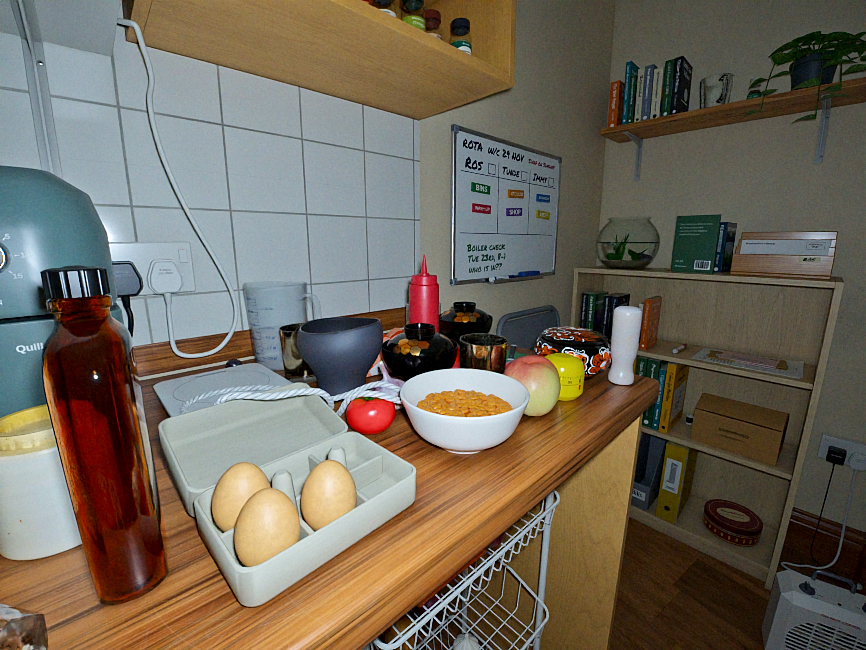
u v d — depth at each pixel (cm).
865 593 117.7
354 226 87.3
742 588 121.8
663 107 135.3
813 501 131.8
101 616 22.3
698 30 137.3
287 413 44.3
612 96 147.3
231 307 71.8
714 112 123.0
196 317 68.0
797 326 126.7
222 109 65.7
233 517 26.7
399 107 86.1
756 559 124.2
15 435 25.1
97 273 22.5
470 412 43.1
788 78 121.5
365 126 85.3
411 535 29.4
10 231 29.5
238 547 24.0
